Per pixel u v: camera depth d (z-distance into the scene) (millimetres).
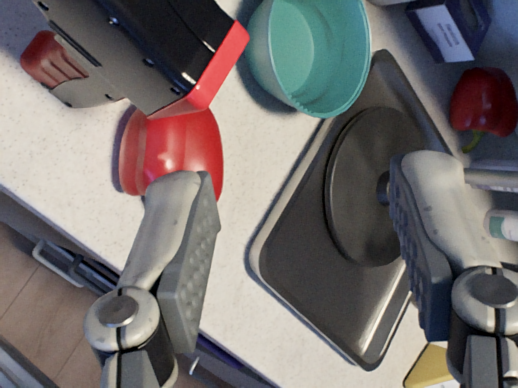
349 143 599
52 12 267
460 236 94
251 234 544
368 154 618
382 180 628
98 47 277
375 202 631
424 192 104
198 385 1634
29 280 1294
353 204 610
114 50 271
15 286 1275
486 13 684
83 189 432
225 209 521
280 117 555
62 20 270
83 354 1396
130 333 86
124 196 454
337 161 590
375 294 672
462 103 713
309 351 613
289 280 578
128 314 88
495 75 699
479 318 80
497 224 813
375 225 637
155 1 252
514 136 868
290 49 547
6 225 1250
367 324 668
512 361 75
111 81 308
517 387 72
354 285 646
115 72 294
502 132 714
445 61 703
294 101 482
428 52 703
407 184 108
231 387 1716
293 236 575
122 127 448
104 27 254
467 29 660
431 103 718
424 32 677
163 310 95
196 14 270
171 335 98
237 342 545
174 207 110
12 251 1263
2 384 817
